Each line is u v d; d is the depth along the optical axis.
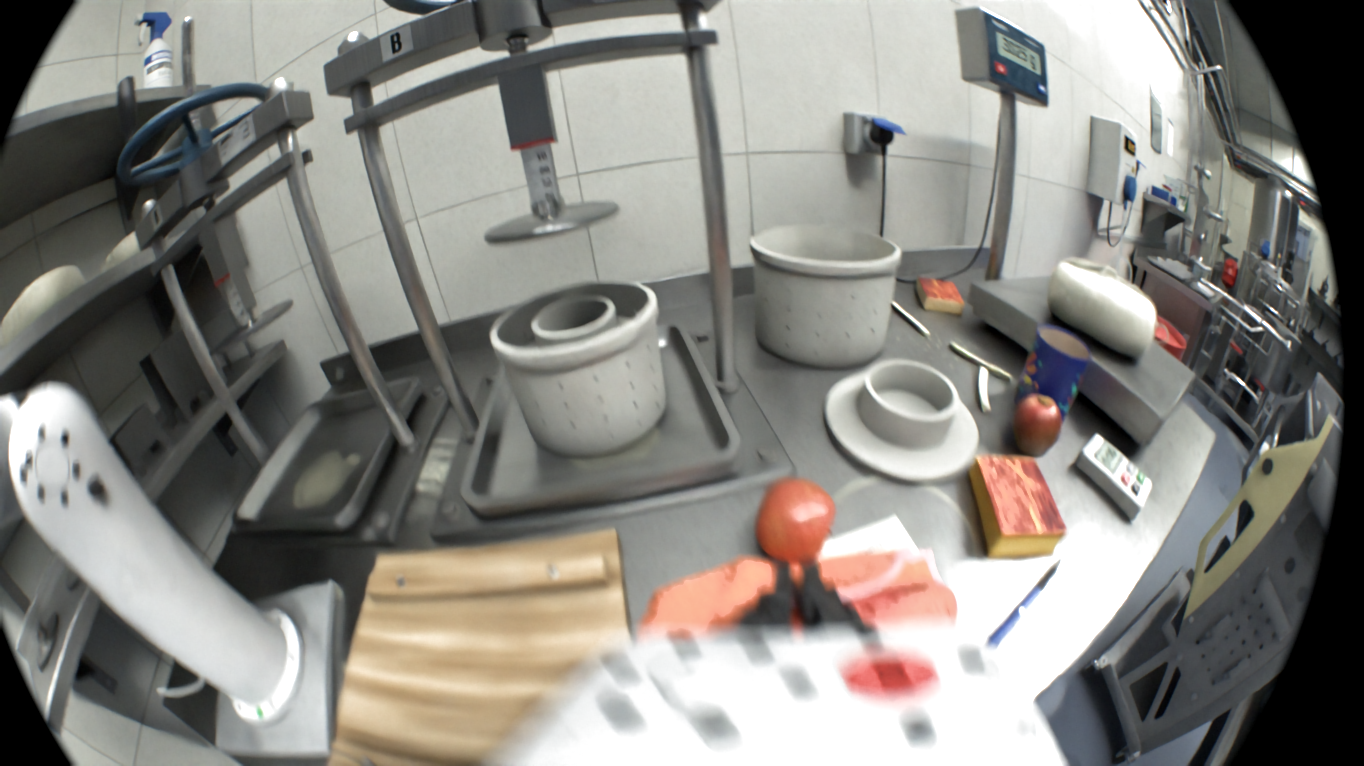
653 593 0.276
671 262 0.684
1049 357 0.294
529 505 0.326
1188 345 0.561
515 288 0.666
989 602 0.200
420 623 0.243
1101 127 0.476
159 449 0.299
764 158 0.598
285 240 0.512
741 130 0.567
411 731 0.167
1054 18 0.341
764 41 0.478
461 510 0.352
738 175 0.611
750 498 0.340
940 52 0.472
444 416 0.517
